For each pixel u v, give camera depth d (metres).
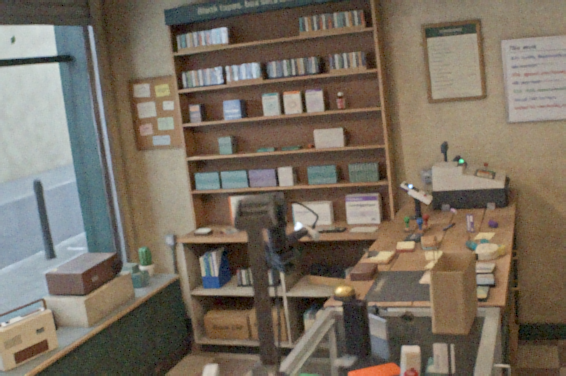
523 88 3.767
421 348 2.335
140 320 3.969
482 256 2.690
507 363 2.643
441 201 3.615
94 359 3.528
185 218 4.686
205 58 4.376
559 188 3.824
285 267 1.979
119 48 4.583
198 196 4.543
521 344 4.012
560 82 3.691
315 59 4.024
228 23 4.274
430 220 3.432
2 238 8.847
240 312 4.427
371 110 3.947
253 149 4.398
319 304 4.341
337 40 4.068
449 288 1.998
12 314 3.912
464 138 3.950
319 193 4.312
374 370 1.815
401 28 3.936
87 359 3.472
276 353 1.481
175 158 4.614
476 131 3.918
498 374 2.226
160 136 4.608
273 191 4.414
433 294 2.021
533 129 3.806
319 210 4.236
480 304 2.235
